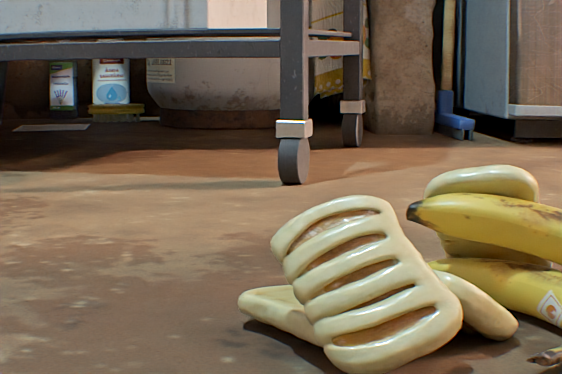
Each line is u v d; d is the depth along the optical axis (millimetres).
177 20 1253
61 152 1541
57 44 1214
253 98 1902
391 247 511
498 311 528
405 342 486
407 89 1821
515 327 543
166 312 618
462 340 557
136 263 757
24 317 601
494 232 594
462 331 556
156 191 1128
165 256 783
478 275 616
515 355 527
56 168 1340
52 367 506
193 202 1050
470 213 594
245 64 1877
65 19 1288
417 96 1825
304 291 507
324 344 498
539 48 1593
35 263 753
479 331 537
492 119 2247
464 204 597
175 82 1916
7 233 873
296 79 1153
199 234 874
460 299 514
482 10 1766
